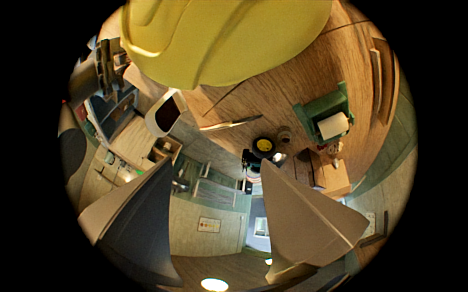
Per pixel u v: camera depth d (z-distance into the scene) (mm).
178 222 1627
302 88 184
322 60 124
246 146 371
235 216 2705
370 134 209
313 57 126
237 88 212
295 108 219
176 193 1912
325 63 126
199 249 1550
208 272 856
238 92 220
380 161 246
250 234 3825
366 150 280
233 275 870
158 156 1755
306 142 313
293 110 233
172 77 59
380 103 100
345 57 95
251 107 247
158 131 176
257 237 3529
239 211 2875
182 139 1927
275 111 245
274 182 60
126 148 1073
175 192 1905
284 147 349
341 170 342
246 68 68
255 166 351
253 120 255
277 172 60
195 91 225
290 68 158
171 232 1399
